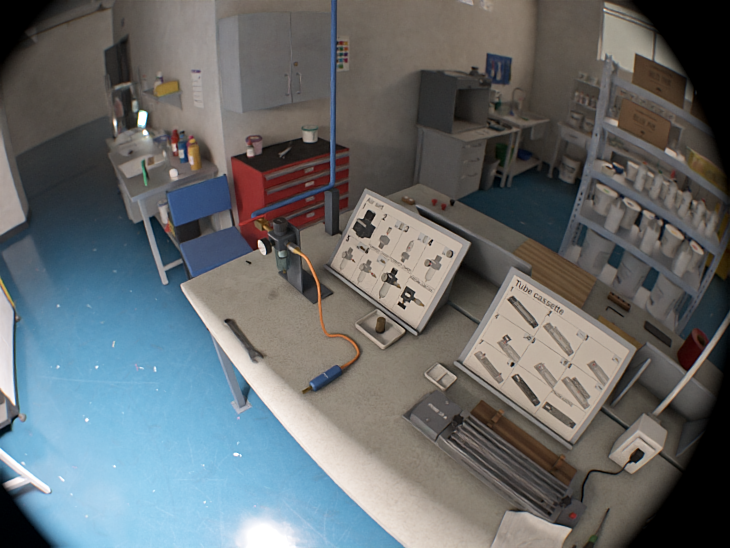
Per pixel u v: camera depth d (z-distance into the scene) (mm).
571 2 3312
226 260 2090
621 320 1145
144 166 2163
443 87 2901
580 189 2288
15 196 3136
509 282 961
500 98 4228
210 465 1537
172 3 2089
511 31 3661
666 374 687
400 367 1032
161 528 1209
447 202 1857
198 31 1910
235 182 2375
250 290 1291
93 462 1410
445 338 1119
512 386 907
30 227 3465
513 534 595
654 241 1882
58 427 1522
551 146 4957
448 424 829
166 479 1434
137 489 1352
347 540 1267
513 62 4038
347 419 896
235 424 1745
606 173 2092
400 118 3195
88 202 3888
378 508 696
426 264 1135
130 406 1751
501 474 697
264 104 1975
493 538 600
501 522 628
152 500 1322
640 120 1677
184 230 2708
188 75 2299
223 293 1275
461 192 3449
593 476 674
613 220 2139
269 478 1513
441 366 1018
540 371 863
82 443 1485
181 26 2098
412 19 2626
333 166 1401
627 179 2100
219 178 2189
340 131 2823
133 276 2695
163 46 2558
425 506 693
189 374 1982
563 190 4279
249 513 1353
